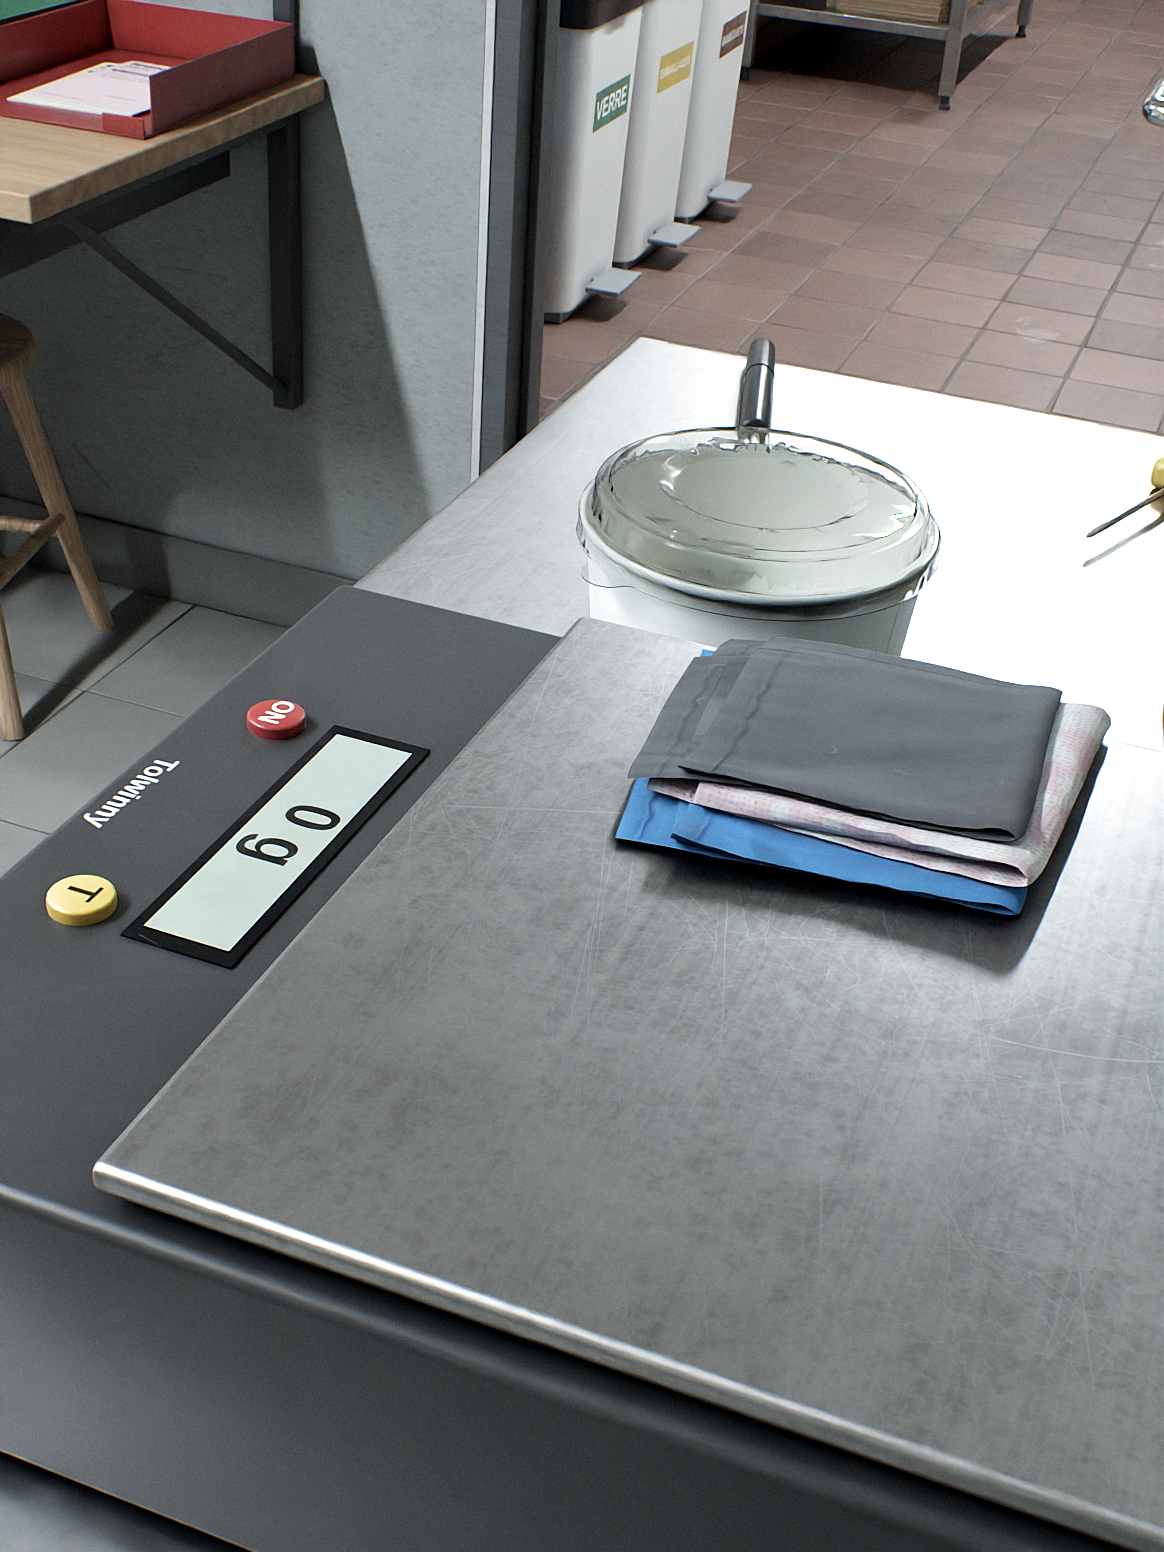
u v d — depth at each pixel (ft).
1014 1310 1.306
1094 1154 1.441
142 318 8.537
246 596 9.029
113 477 9.015
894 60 20.528
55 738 8.100
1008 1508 1.219
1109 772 1.910
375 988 1.555
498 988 1.565
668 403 3.663
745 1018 1.552
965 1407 1.234
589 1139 1.422
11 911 1.677
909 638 2.911
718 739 1.836
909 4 18.551
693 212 14.856
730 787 1.768
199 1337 1.388
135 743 8.104
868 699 1.919
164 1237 1.368
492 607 2.913
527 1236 1.336
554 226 12.458
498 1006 1.545
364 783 1.877
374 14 7.484
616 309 13.172
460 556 3.054
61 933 1.655
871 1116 1.462
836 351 12.724
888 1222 1.369
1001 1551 1.197
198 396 8.626
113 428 8.881
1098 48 21.714
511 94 7.436
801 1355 1.262
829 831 1.739
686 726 1.884
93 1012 1.570
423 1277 1.301
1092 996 1.604
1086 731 1.903
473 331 7.977
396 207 7.838
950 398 3.777
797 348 12.728
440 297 7.958
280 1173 1.373
